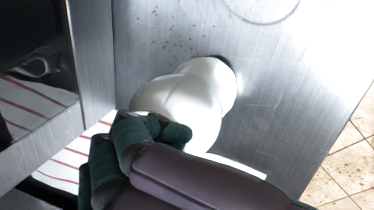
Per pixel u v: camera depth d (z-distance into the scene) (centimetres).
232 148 41.1
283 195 12.0
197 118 27.3
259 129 37.9
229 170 12.0
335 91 32.1
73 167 53.5
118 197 11.8
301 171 40.5
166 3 30.8
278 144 38.6
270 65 32.2
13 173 27.7
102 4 29.2
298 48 30.3
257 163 41.6
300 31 29.2
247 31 30.5
